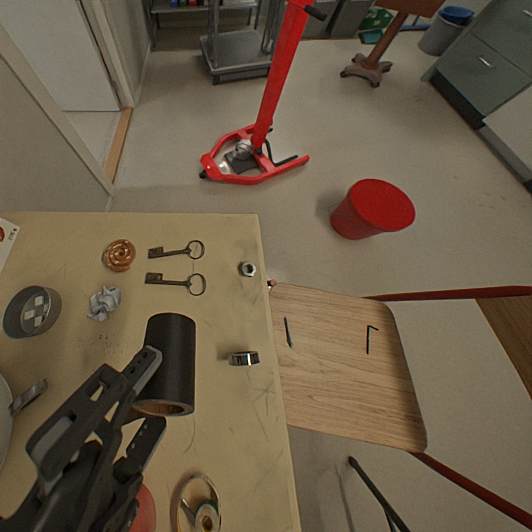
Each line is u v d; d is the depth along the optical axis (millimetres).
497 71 1423
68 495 129
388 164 1487
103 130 1825
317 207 1350
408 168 1461
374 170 1468
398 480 780
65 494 128
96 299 477
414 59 2101
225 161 1580
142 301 473
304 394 585
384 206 1030
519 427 830
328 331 655
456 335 985
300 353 631
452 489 763
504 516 728
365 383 590
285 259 1199
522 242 1176
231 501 325
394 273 1132
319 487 782
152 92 2062
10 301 442
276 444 352
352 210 1053
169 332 227
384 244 1211
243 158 1505
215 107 1898
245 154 1471
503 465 784
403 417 553
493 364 927
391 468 795
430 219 1271
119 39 1579
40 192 822
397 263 1156
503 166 1428
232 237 536
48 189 865
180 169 1565
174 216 575
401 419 551
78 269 516
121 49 1587
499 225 1230
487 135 1541
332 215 1276
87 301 479
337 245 1223
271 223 1313
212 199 1422
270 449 350
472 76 1555
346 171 1476
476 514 733
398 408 562
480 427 835
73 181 1030
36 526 117
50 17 1333
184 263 510
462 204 1307
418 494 761
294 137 1664
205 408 379
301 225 1296
